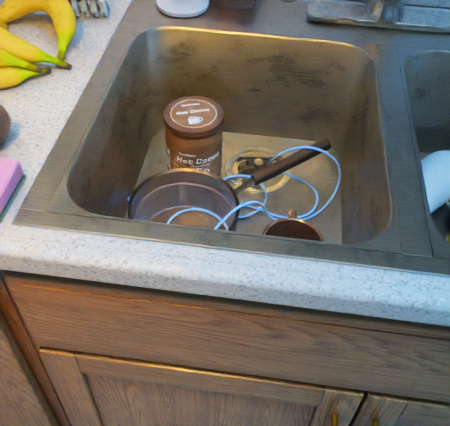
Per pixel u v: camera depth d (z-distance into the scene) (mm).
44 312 636
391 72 766
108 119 718
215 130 788
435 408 684
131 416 863
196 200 817
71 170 611
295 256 532
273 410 774
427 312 511
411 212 578
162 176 773
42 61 727
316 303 525
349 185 819
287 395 715
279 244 542
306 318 573
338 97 878
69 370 748
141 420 870
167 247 540
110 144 734
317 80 869
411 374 627
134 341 659
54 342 689
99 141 690
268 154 928
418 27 843
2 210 555
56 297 608
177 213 815
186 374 709
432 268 527
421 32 847
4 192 554
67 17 756
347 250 539
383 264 528
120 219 560
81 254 531
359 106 834
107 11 856
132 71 809
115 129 750
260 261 531
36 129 662
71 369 745
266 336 608
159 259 530
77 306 616
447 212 844
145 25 841
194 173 779
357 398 693
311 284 514
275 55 849
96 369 735
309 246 542
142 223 557
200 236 547
